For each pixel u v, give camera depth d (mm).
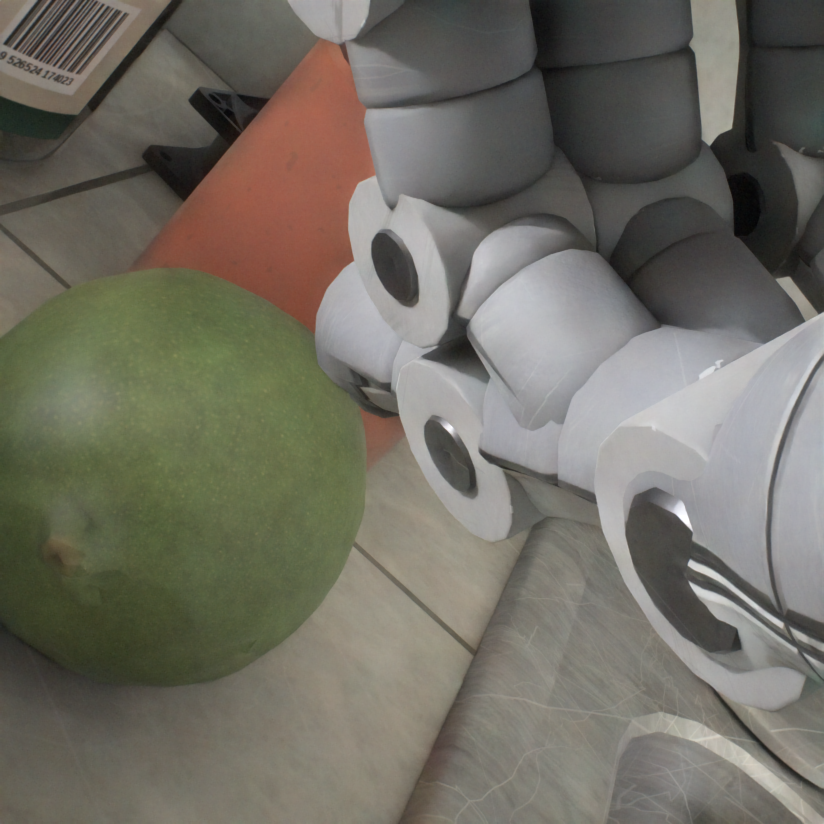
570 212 134
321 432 234
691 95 144
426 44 124
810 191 146
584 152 141
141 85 478
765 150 148
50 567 218
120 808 233
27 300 328
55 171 387
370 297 140
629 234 142
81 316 231
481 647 351
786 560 86
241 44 536
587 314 126
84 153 408
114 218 390
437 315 132
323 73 316
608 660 391
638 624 423
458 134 126
